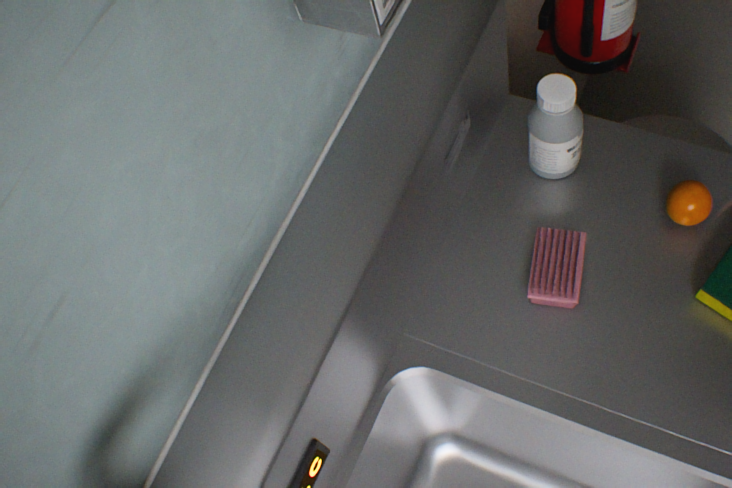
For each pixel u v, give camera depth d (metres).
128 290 0.481
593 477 0.862
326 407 0.648
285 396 0.589
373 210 0.650
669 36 2.028
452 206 0.830
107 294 0.462
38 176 0.379
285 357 0.600
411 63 0.716
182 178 0.499
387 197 0.658
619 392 0.729
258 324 0.618
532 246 0.821
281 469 0.594
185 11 0.447
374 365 0.743
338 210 0.655
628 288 0.777
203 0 0.459
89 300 0.447
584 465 0.831
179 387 0.578
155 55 0.435
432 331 0.798
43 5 0.346
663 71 1.978
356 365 0.689
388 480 0.881
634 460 0.728
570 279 0.767
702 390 0.713
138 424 0.538
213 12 0.472
